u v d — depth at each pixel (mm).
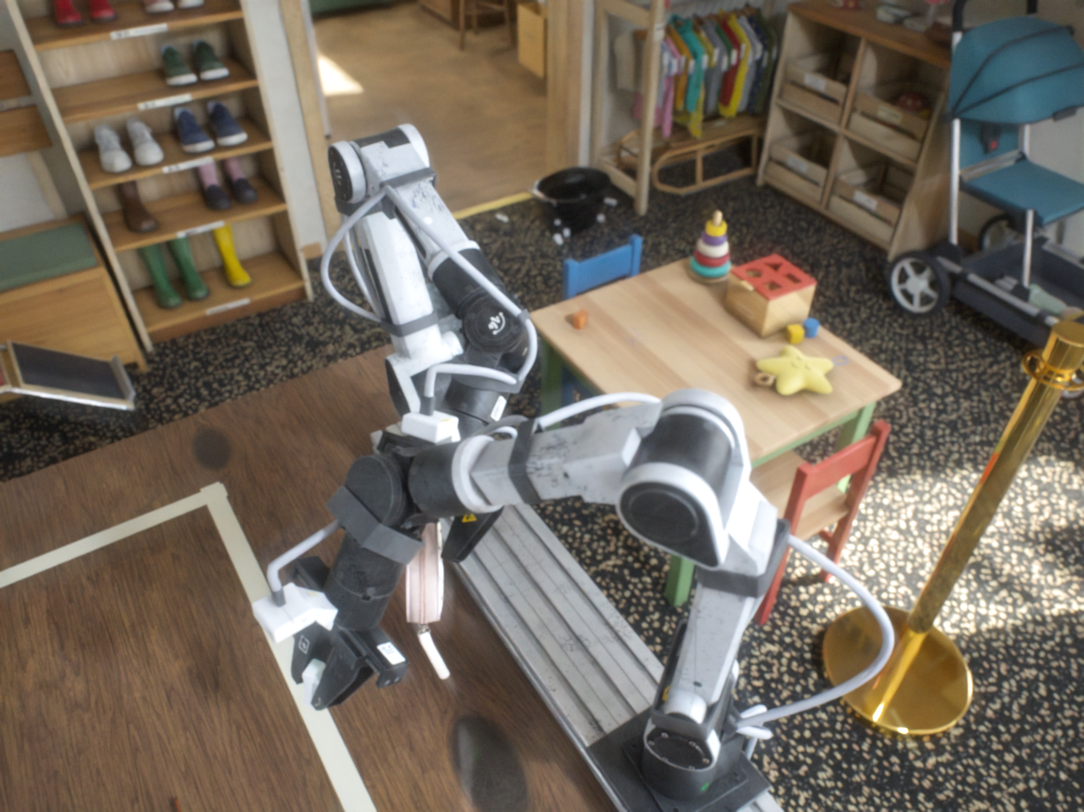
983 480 1457
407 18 5590
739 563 539
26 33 2126
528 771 840
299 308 3012
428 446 684
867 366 1965
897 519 2257
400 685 912
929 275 2898
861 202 3281
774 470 2011
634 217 3520
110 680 916
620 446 522
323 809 811
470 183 3756
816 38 3387
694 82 3315
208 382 2696
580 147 3674
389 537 652
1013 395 2648
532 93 4572
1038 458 2433
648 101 3204
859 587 598
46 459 2430
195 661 934
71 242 2498
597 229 3443
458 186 3734
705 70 3369
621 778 789
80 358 2465
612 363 1974
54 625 969
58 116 2273
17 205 2616
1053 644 1963
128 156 2506
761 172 3691
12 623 971
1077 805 1680
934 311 2861
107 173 2470
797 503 1705
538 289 3105
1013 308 2695
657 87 3255
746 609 569
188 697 901
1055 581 2101
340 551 683
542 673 879
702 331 2070
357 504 651
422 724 878
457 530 747
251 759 849
